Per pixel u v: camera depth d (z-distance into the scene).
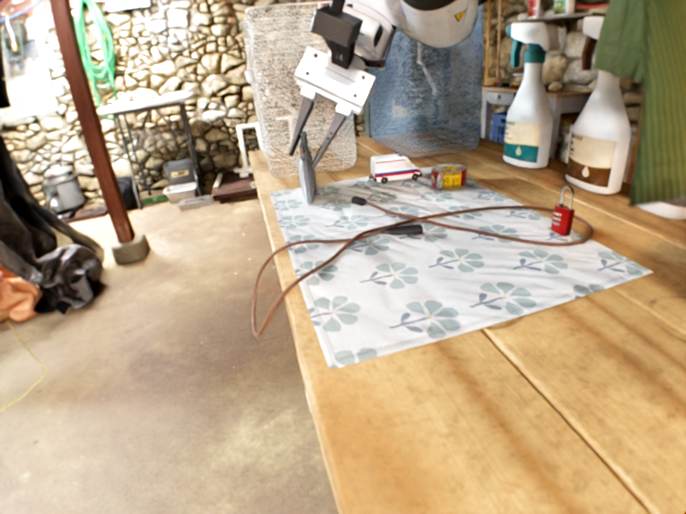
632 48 0.175
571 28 2.556
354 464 0.179
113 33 3.217
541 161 0.583
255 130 3.928
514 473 0.166
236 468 1.047
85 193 3.614
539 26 0.509
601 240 0.361
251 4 3.467
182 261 2.284
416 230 0.396
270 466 1.048
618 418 0.183
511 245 0.366
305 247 0.398
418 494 0.163
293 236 0.426
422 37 0.473
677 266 0.305
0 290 1.755
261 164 0.763
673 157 0.108
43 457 1.073
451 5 0.390
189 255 2.352
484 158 0.669
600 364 0.219
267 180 0.651
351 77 0.475
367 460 0.181
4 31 2.761
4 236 1.683
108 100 3.420
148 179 3.743
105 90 3.369
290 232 0.438
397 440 0.189
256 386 1.334
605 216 0.411
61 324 1.757
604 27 0.196
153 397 1.311
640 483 0.149
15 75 3.051
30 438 1.139
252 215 2.903
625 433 0.174
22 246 1.748
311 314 0.291
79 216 3.168
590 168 0.471
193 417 1.223
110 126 3.491
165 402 1.287
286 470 1.034
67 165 3.524
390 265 0.350
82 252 1.980
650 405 0.186
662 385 0.197
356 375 0.232
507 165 0.619
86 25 3.133
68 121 3.372
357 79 0.475
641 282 0.290
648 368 0.210
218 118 3.796
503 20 3.230
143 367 1.456
